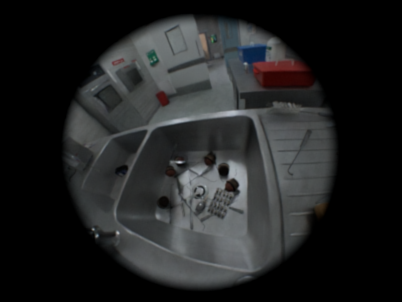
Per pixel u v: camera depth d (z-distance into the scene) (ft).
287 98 1.470
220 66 14.112
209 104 7.148
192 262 0.528
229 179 1.454
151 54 6.532
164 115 8.305
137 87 6.321
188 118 1.535
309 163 0.666
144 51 6.293
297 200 0.567
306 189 0.579
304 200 0.546
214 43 17.083
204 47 18.040
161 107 9.706
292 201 0.579
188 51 6.193
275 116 1.086
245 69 2.012
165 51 6.244
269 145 0.899
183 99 9.140
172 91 9.516
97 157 1.965
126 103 5.346
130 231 0.766
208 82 8.330
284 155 0.796
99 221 0.912
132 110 5.845
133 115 5.958
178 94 9.830
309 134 0.789
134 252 0.636
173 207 1.538
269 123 1.054
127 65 5.157
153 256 0.597
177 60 6.873
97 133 4.425
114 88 4.421
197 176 1.760
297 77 1.179
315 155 0.679
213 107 6.752
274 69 1.242
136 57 6.258
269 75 1.318
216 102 7.054
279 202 0.600
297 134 0.858
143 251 0.633
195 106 7.561
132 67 5.575
